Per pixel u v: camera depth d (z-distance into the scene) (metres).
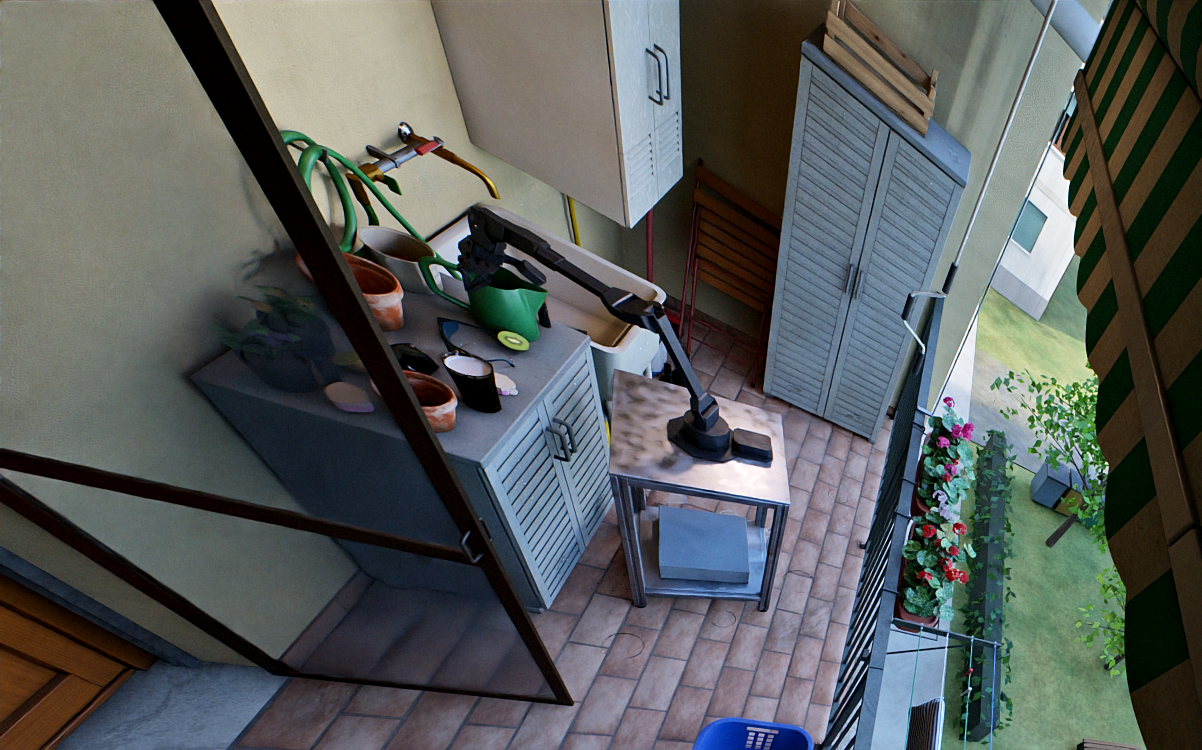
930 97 1.958
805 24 1.959
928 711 1.663
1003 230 2.619
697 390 1.540
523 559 1.591
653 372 2.507
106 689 1.236
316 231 0.596
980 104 2.202
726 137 2.211
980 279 2.810
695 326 2.824
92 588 1.087
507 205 1.732
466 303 1.405
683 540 2.055
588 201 1.670
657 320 1.357
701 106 2.122
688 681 2.043
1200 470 0.497
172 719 1.290
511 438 1.358
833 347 2.689
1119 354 0.775
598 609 1.962
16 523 0.927
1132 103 0.953
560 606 1.892
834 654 2.482
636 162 1.676
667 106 1.753
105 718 1.235
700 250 2.438
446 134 1.443
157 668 1.309
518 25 1.344
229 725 1.338
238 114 0.511
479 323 1.393
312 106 1.117
